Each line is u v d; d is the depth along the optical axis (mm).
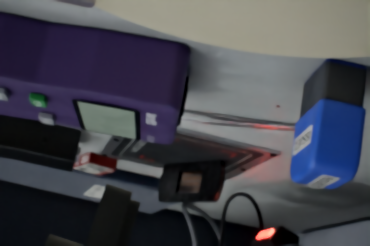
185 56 448
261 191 863
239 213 1050
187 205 1029
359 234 980
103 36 445
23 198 1087
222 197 947
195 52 462
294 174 444
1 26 444
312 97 445
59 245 121
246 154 685
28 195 1091
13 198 1083
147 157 775
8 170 949
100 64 440
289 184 798
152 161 790
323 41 401
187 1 383
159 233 1132
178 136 664
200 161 746
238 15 389
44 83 439
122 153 777
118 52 443
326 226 1093
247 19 392
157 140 519
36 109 494
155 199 959
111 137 718
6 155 741
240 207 998
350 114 418
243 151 676
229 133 636
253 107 551
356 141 415
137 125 480
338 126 416
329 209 902
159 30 429
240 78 494
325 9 362
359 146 415
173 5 391
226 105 559
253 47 429
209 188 724
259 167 743
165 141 518
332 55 418
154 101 436
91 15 431
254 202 822
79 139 717
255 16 386
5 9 444
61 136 711
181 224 1145
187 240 1142
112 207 121
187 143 684
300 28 390
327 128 415
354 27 376
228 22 400
